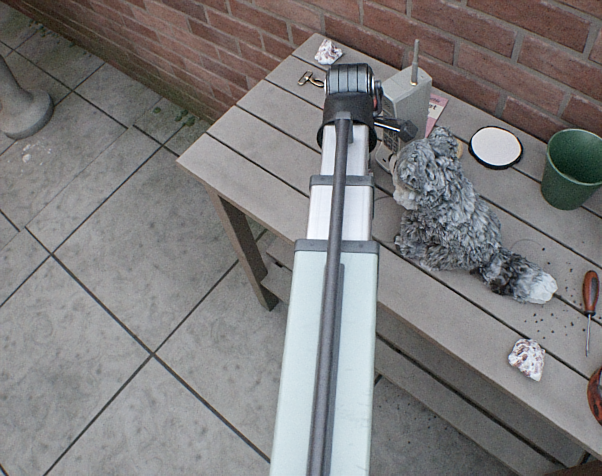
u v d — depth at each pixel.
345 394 0.494
